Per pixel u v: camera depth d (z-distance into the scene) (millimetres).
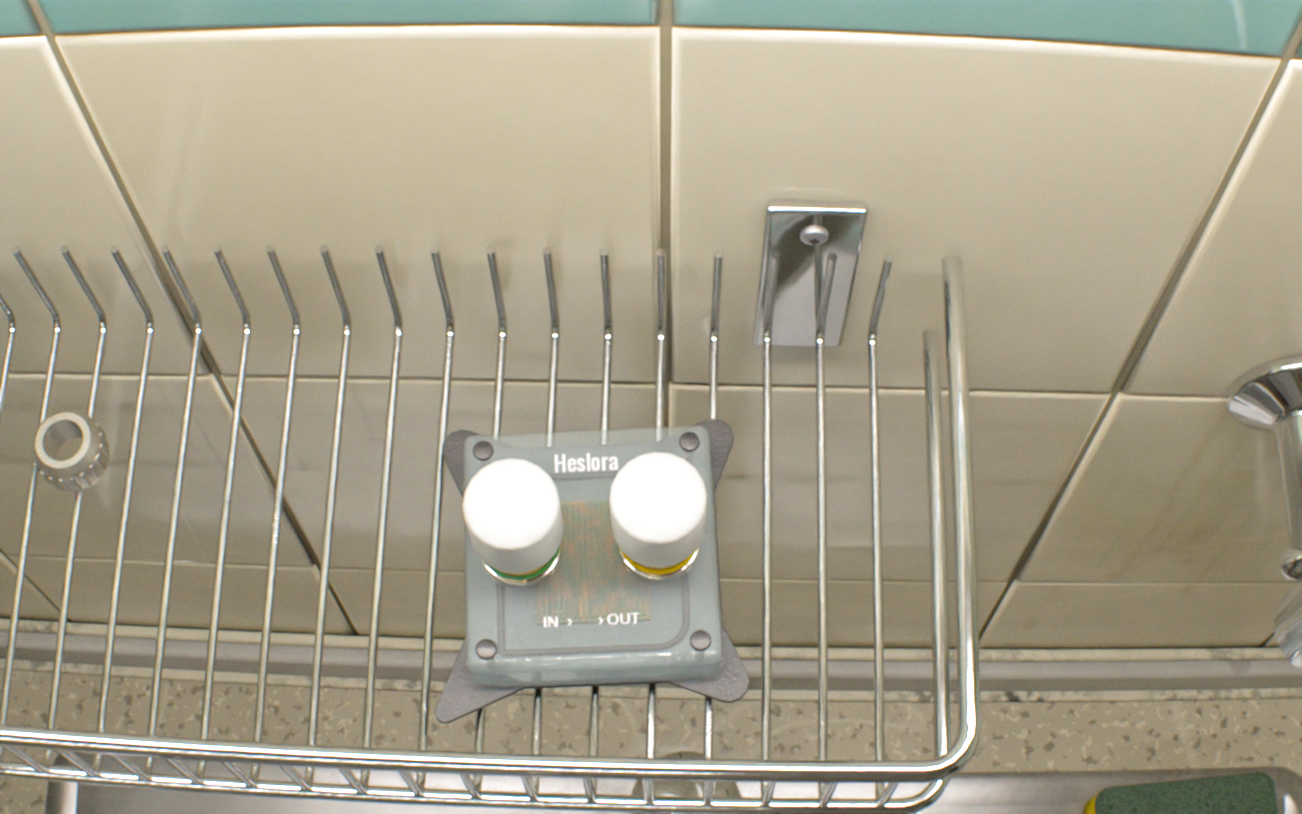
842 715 910
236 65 436
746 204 497
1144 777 891
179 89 446
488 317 564
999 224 503
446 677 904
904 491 694
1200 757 899
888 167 477
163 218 508
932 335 553
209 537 764
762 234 512
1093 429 640
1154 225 499
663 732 906
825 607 521
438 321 568
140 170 483
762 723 508
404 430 650
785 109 452
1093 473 674
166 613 520
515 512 469
